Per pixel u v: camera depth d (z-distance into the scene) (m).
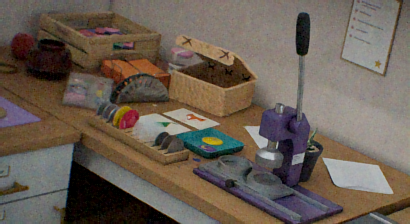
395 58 2.793
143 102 2.925
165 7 3.324
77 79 2.938
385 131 2.852
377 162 2.852
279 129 2.378
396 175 2.784
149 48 3.234
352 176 2.691
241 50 3.144
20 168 2.507
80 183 3.281
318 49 2.956
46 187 2.603
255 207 2.386
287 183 2.493
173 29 3.316
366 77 2.865
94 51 3.071
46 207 2.630
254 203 2.387
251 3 3.089
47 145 2.531
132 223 3.243
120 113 2.630
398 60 2.788
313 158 2.570
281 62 3.051
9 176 2.487
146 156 2.544
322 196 2.534
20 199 2.552
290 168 2.479
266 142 2.807
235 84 3.096
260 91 3.121
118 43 3.217
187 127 2.803
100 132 2.633
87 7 3.412
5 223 2.535
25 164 2.515
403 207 2.650
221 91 2.914
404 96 2.794
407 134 2.807
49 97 2.803
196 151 2.625
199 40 3.250
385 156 2.865
